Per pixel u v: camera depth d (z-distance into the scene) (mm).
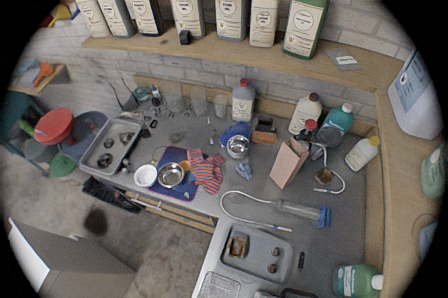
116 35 736
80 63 1222
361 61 597
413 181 383
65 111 1106
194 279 1433
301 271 674
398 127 457
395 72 569
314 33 523
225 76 973
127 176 902
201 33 674
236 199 822
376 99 524
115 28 706
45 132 1032
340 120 783
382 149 445
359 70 573
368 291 463
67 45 1102
